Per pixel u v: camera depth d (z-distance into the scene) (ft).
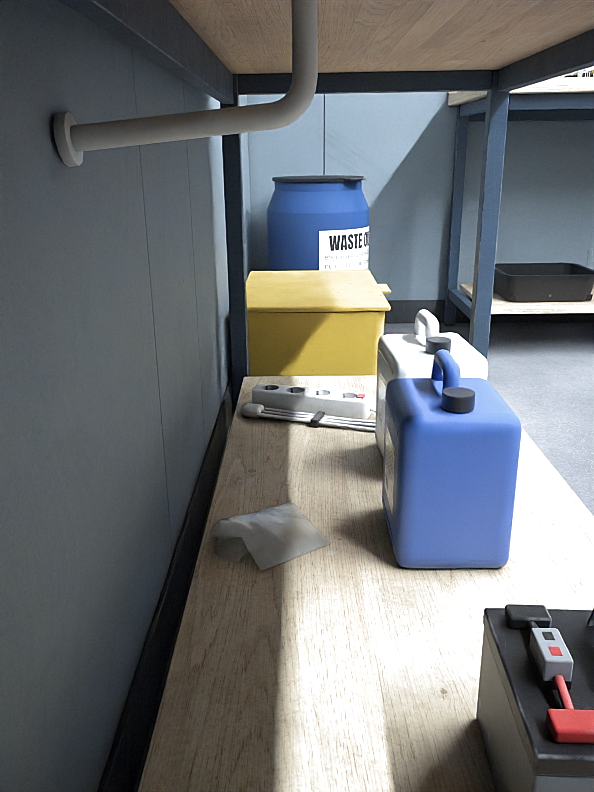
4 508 1.602
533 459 4.086
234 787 2.002
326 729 2.196
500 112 5.048
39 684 1.807
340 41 3.600
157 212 3.328
